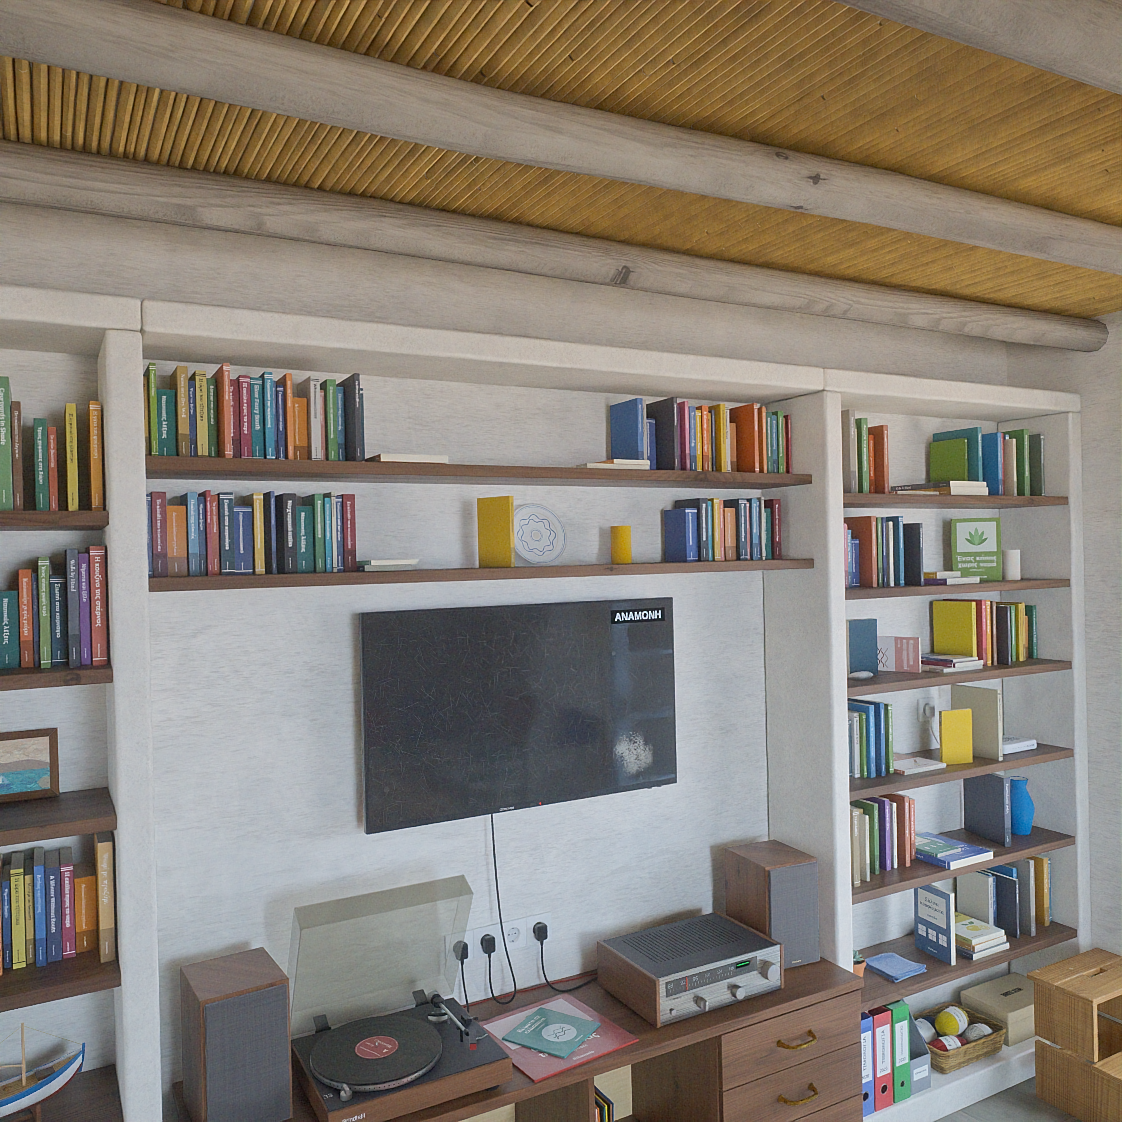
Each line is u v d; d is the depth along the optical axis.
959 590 3.124
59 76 1.562
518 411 2.670
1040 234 2.192
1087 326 3.287
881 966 3.118
